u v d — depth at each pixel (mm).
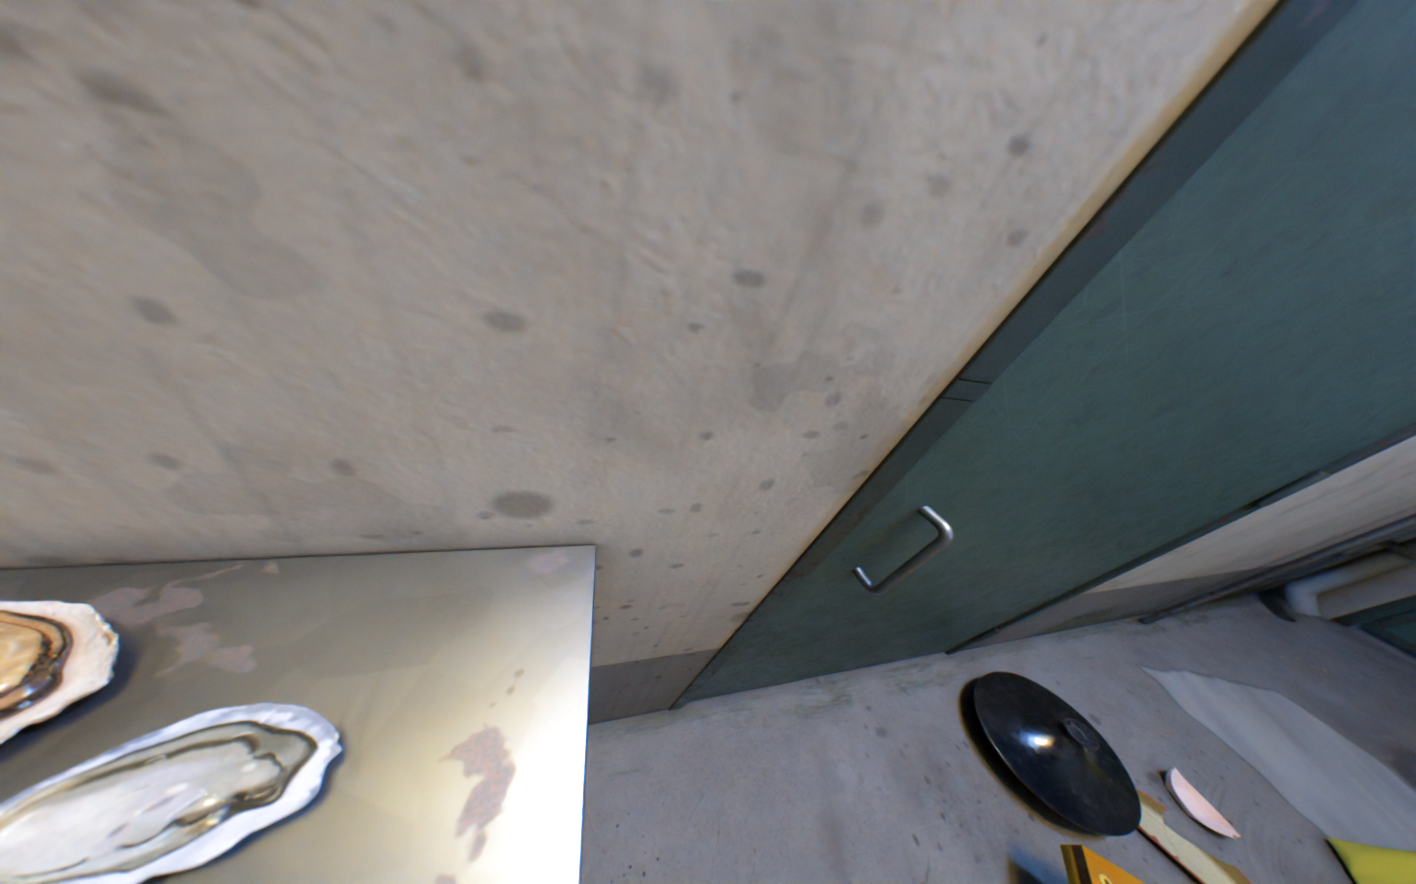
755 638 604
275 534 218
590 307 162
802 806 742
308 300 139
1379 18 151
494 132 117
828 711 920
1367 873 811
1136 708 1114
